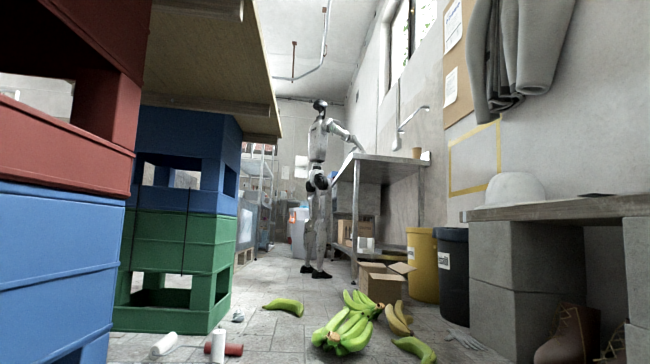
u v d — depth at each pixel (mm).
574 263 916
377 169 2346
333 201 3424
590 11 971
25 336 298
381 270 1711
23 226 290
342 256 3702
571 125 1019
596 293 904
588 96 962
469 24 1359
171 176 1209
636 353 565
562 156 1048
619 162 857
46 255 318
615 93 878
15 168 275
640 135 807
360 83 5206
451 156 1841
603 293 883
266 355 806
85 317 381
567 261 915
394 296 1408
